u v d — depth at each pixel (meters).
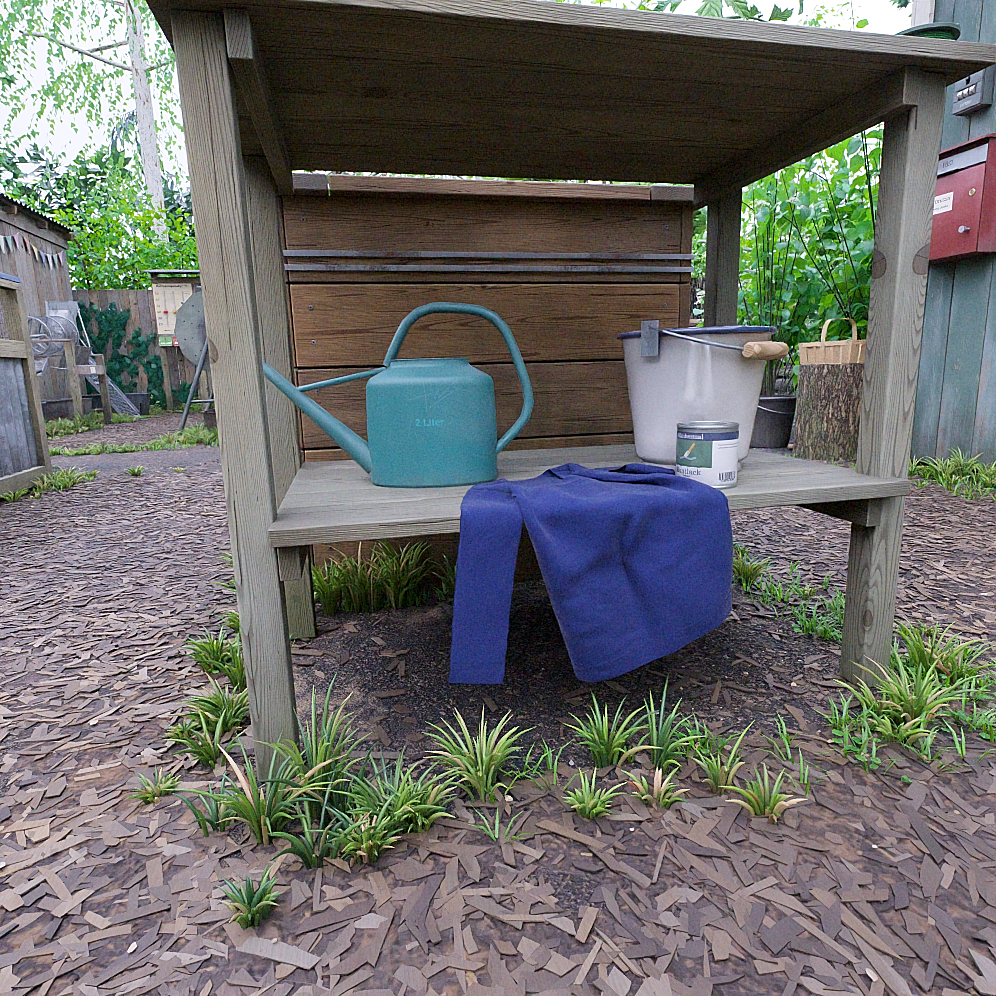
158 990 0.494
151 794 0.711
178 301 8.356
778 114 0.885
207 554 1.700
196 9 0.592
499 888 0.579
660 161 1.077
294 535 0.671
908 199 0.787
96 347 8.442
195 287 8.369
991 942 0.514
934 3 2.444
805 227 4.108
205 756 0.770
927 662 0.938
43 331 7.310
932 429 2.591
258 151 0.973
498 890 0.577
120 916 0.564
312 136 0.918
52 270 7.650
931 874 0.582
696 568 0.771
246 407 0.664
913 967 0.499
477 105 0.827
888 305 0.821
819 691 0.915
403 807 0.621
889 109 0.771
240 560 0.691
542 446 1.370
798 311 4.053
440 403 0.851
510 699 0.919
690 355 0.854
